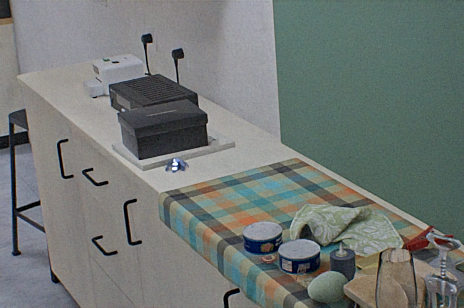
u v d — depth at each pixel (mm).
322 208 2229
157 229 2516
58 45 4509
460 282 1836
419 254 1994
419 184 2107
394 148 2162
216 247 2124
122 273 2908
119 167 2645
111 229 2903
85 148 2951
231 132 2773
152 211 2518
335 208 2206
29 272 3980
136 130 2530
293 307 1846
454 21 1871
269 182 2407
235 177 2453
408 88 2060
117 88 2971
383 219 2159
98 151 2833
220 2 2837
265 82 2698
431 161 2047
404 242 2050
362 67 2202
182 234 2297
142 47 3510
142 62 3194
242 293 2101
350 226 2115
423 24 1961
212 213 2259
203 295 2323
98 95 3178
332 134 2394
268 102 2710
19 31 5131
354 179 2349
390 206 2226
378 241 2053
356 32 2190
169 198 2355
